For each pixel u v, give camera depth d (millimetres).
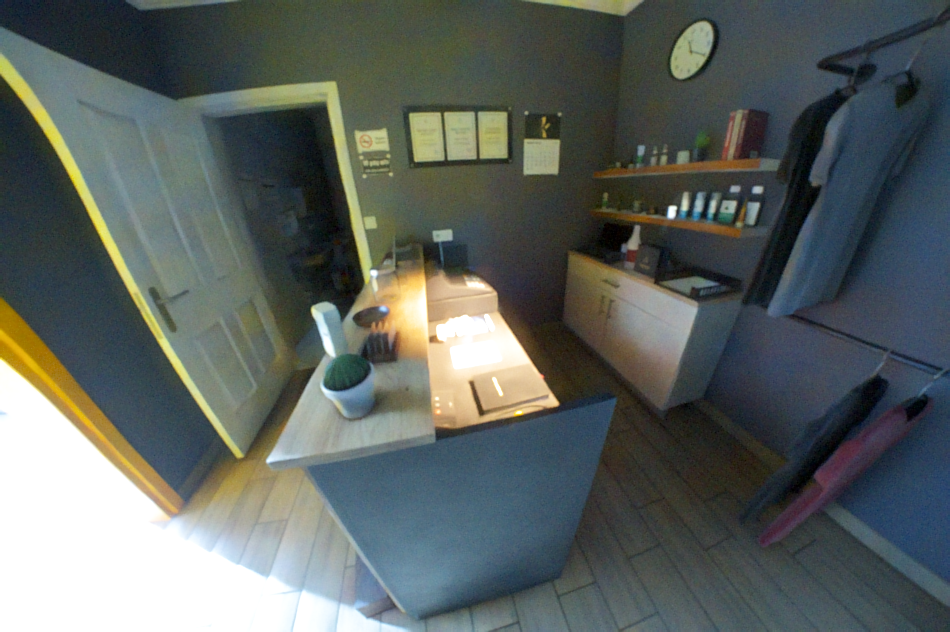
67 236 797
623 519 1019
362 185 1702
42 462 1266
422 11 1378
